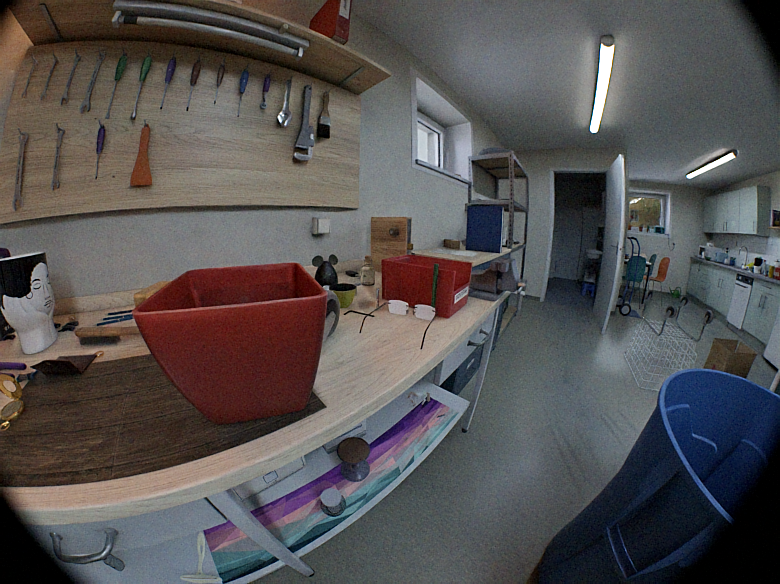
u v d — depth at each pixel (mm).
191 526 106
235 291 309
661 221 2433
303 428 206
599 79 845
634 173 2351
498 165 2013
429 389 1092
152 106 385
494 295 646
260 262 761
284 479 528
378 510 555
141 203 427
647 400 669
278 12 582
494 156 1695
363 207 1082
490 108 1848
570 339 1729
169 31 310
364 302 642
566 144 2241
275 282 343
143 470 84
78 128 224
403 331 466
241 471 136
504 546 314
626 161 1727
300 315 190
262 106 621
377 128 1079
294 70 710
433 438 759
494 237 1353
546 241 2791
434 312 507
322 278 705
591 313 2227
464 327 474
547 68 1032
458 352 592
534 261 2956
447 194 1655
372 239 1050
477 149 2053
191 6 263
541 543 269
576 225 3879
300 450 186
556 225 4243
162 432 138
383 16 864
